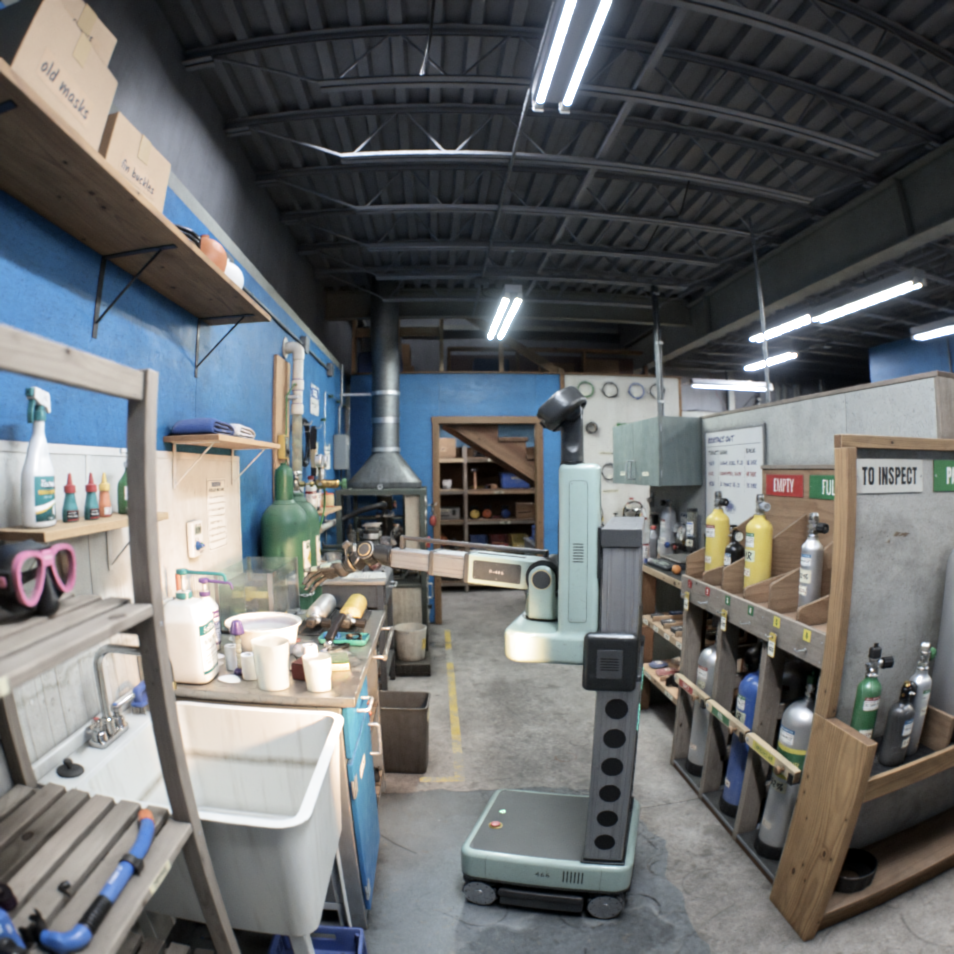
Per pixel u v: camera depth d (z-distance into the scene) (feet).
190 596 5.118
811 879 4.311
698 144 8.208
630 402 19.353
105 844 2.275
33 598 2.097
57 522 3.442
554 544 19.268
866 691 4.506
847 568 4.679
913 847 4.644
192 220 5.925
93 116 2.510
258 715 4.705
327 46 6.120
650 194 11.039
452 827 7.309
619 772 5.138
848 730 4.376
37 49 1.721
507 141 9.274
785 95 6.794
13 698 2.700
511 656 5.428
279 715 4.719
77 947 1.407
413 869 6.262
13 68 1.602
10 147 2.129
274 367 10.076
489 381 19.011
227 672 5.368
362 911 5.005
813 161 8.349
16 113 1.856
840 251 10.305
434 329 18.972
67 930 1.520
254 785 4.667
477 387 18.990
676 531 12.277
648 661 11.387
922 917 3.709
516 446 19.563
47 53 1.817
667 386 19.430
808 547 5.918
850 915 4.195
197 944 4.281
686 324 18.517
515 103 8.007
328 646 6.088
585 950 4.639
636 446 12.920
